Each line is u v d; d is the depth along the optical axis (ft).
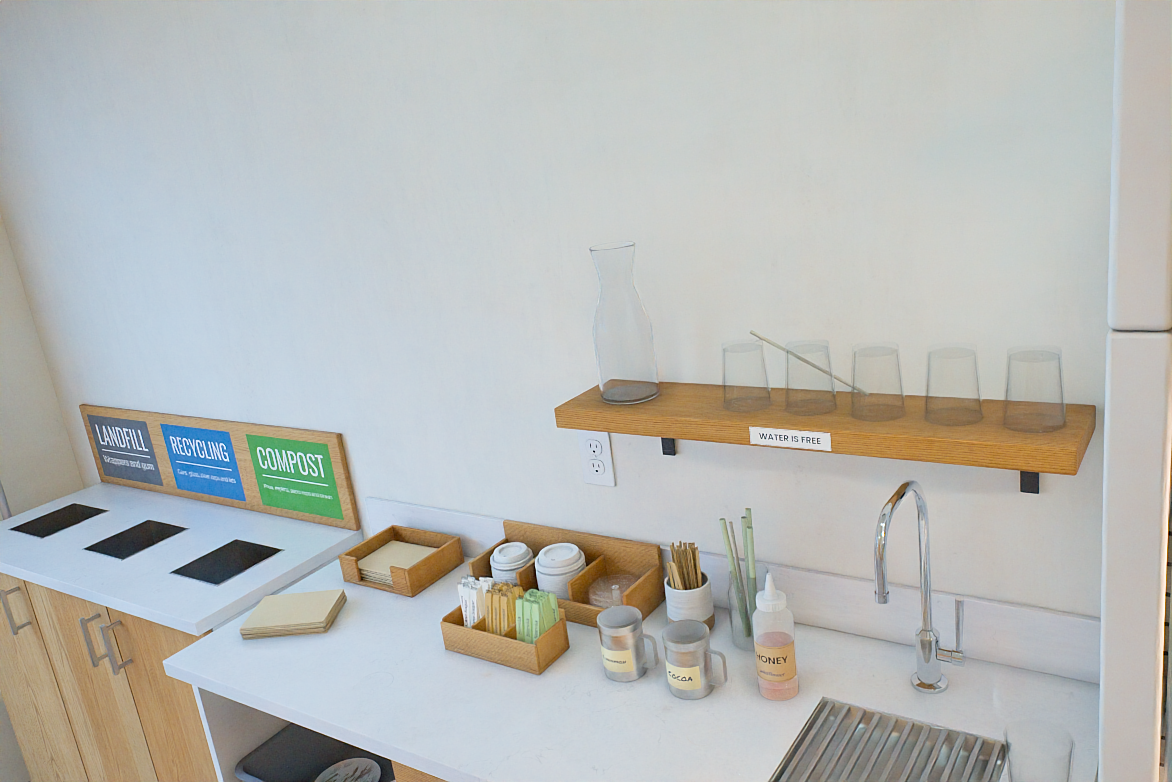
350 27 5.837
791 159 4.555
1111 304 1.887
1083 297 4.039
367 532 7.283
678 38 4.686
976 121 4.061
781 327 4.849
